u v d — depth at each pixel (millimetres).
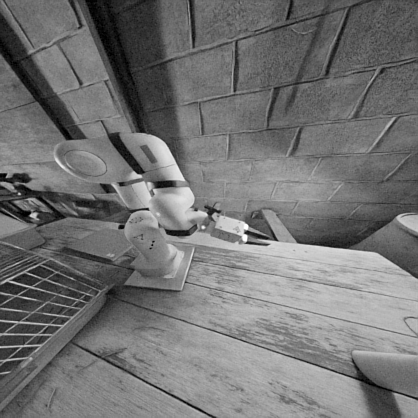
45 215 1684
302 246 478
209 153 781
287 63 475
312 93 512
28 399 178
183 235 242
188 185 242
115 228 681
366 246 516
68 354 220
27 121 888
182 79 577
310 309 273
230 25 448
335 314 263
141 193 311
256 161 747
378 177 657
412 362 142
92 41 562
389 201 724
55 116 860
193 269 391
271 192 866
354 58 435
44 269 377
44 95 778
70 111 810
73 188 1343
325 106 528
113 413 165
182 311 279
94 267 414
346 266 381
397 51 407
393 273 352
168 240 551
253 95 557
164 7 456
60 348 222
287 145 656
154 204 198
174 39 501
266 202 932
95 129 855
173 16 464
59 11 523
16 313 285
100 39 499
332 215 876
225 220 303
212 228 283
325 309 272
